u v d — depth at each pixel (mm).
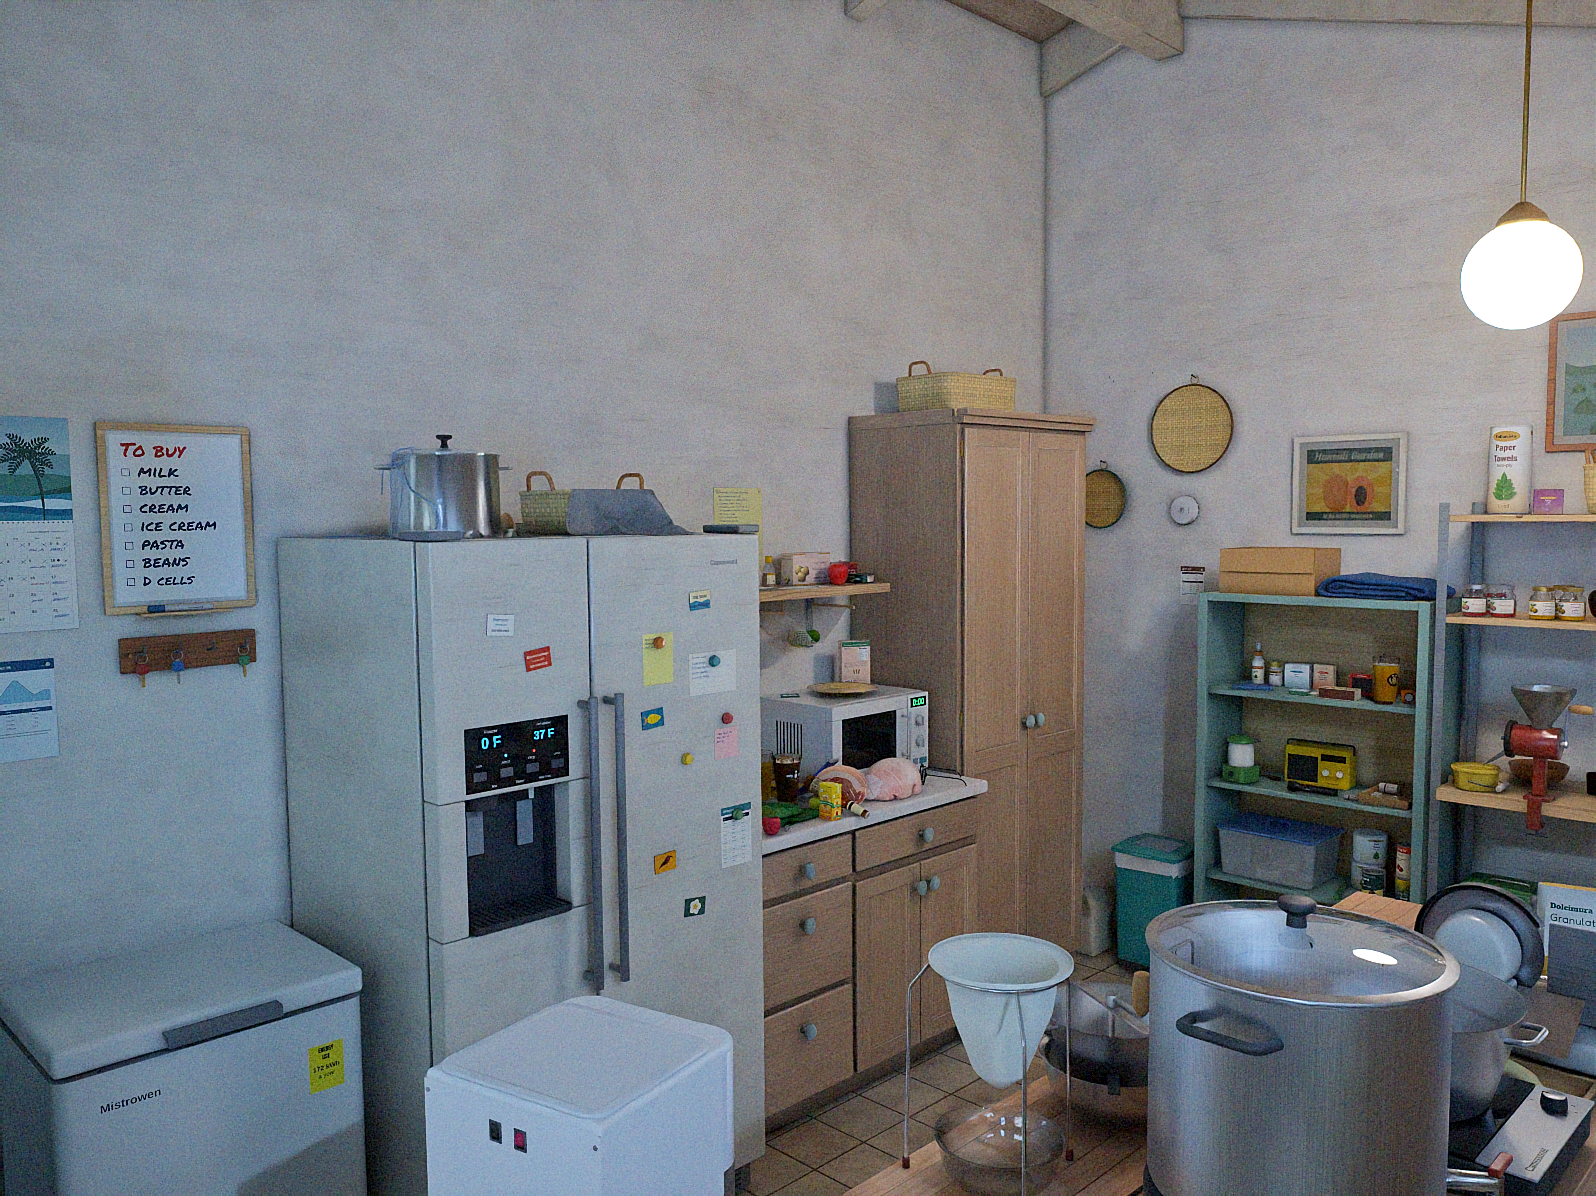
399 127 3175
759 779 3128
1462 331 4121
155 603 2806
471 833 2641
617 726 2734
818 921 3535
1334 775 4383
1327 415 4455
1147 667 5031
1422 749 3960
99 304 2704
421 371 3252
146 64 2746
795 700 3996
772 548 4195
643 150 3730
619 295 3693
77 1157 2268
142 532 2779
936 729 4231
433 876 2524
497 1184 1592
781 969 3437
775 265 4141
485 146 3353
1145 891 4740
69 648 2695
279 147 2962
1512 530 4051
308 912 2987
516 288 3443
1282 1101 1324
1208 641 4476
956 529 4117
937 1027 3959
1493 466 3858
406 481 2785
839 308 4372
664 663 2890
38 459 2634
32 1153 2373
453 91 3278
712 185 3929
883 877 3732
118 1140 2316
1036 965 1672
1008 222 5059
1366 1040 1302
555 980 2715
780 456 4201
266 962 2672
